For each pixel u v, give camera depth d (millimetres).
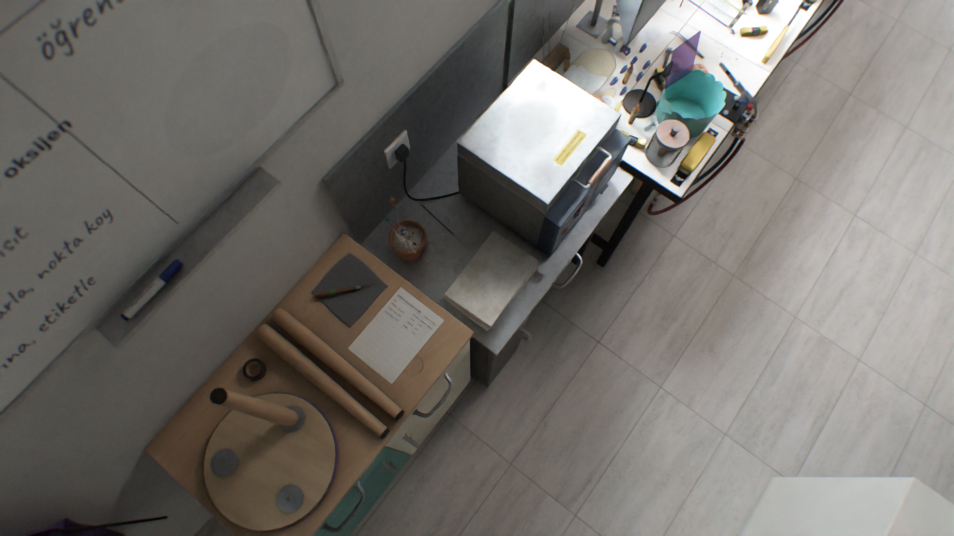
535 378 2326
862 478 1670
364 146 1343
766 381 2330
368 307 1485
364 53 1147
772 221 2574
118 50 697
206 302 1219
